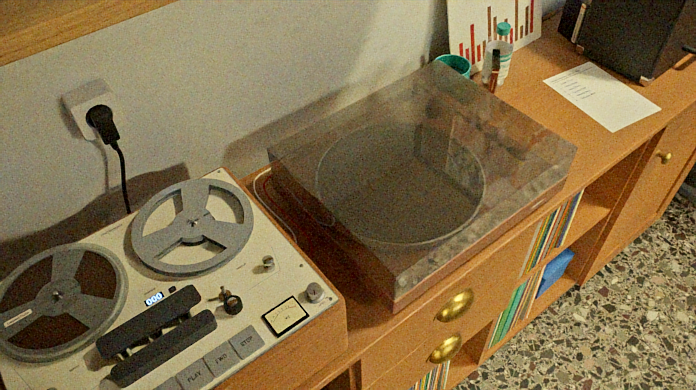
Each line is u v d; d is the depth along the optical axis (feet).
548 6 4.851
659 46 3.825
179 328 2.237
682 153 5.063
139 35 2.633
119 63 2.653
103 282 2.427
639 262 6.320
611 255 5.725
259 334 2.284
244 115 3.358
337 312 2.385
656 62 3.899
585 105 3.947
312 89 3.597
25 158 2.638
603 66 4.254
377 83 3.984
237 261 2.538
